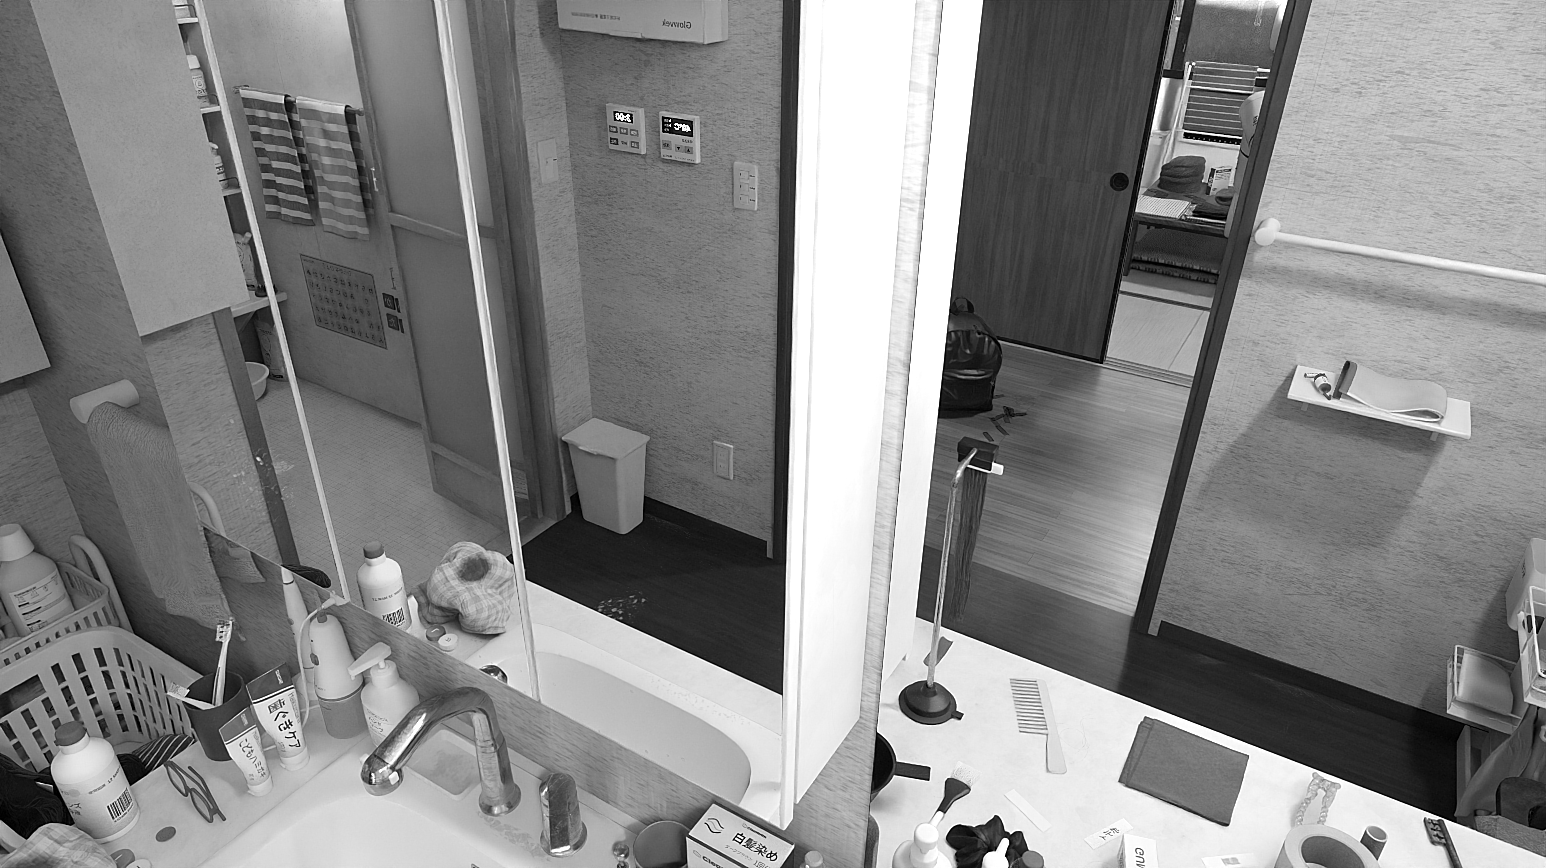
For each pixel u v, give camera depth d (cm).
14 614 170.6
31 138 136.8
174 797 128.2
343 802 127.8
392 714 129.1
